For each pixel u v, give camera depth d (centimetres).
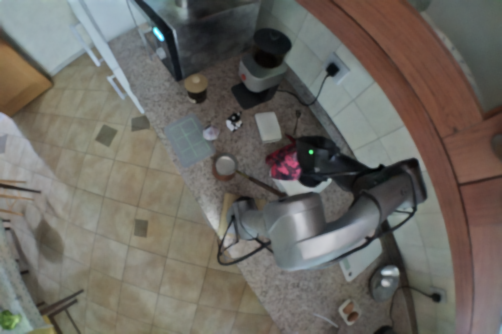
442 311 34.3
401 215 52.1
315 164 42.7
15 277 81.7
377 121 47.3
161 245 152.1
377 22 12.5
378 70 16.4
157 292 145.7
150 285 146.7
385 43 13.3
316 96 67.7
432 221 38.3
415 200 18.7
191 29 51.3
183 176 69.1
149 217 155.7
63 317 139.2
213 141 71.0
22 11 91.2
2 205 157.7
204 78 65.2
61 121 171.5
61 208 157.1
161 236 153.2
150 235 153.4
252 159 69.8
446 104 10.1
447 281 33.0
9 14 83.0
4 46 96.4
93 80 178.4
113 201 157.9
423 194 18.9
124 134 167.2
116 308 142.8
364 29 14.8
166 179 160.4
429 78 10.7
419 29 8.7
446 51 7.4
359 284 61.3
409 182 19.3
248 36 66.7
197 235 153.1
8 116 171.5
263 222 27.6
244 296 144.6
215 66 76.4
